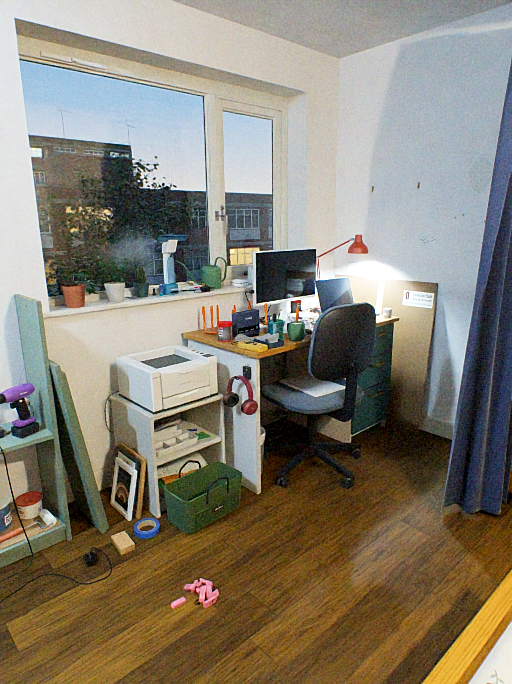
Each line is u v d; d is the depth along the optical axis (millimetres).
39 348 1818
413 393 2963
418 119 2705
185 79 2498
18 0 1790
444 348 2837
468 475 2086
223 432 2340
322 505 2237
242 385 2269
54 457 1930
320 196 3128
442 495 2303
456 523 2087
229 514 2178
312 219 3116
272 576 1790
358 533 2031
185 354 2351
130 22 2089
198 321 2637
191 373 2150
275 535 2026
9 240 1920
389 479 2455
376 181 2978
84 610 1641
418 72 2657
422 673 1393
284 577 1784
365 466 2590
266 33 2598
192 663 1436
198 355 2267
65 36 1980
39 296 2038
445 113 2587
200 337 2440
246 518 2146
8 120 1841
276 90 2837
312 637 1522
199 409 2451
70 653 1475
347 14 2372
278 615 1610
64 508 1968
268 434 3002
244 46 2516
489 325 1896
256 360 2166
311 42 2736
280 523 2107
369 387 2851
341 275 3309
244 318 2388
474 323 1850
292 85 2792
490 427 2045
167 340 2521
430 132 2667
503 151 1676
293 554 1908
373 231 3059
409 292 2932
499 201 1705
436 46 2558
